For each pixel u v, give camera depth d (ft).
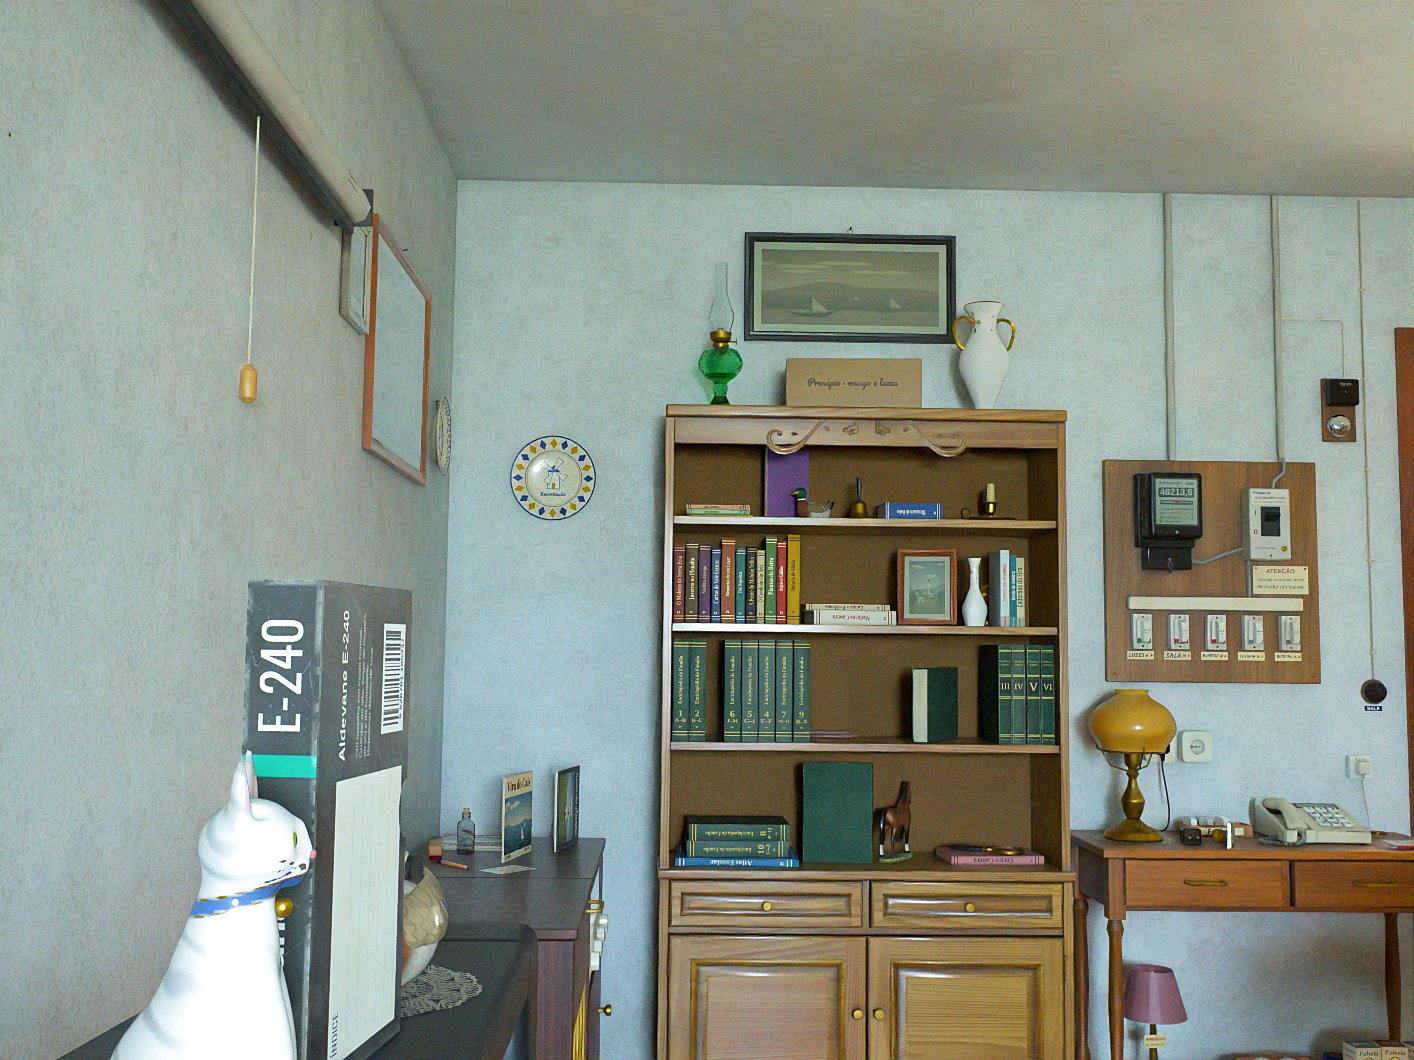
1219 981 12.141
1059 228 12.681
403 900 2.016
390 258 9.427
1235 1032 12.107
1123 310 12.631
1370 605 12.438
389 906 1.956
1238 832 11.752
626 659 12.247
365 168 8.775
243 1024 1.394
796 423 11.403
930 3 9.024
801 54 9.826
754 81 10.307
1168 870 10.989
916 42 9.610
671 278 12.549
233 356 6.160
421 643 11.027
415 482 10.622
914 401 11.493
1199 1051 12.085
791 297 12.528
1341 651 12.416
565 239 12.555
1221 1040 12.098
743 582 11.517
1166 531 12.030
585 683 12.220
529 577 12.287
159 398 5.270
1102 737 11.499
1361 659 12.415
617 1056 11.956
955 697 12.003
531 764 12.148
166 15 5.290
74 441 4.519
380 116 9.207
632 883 12.083
